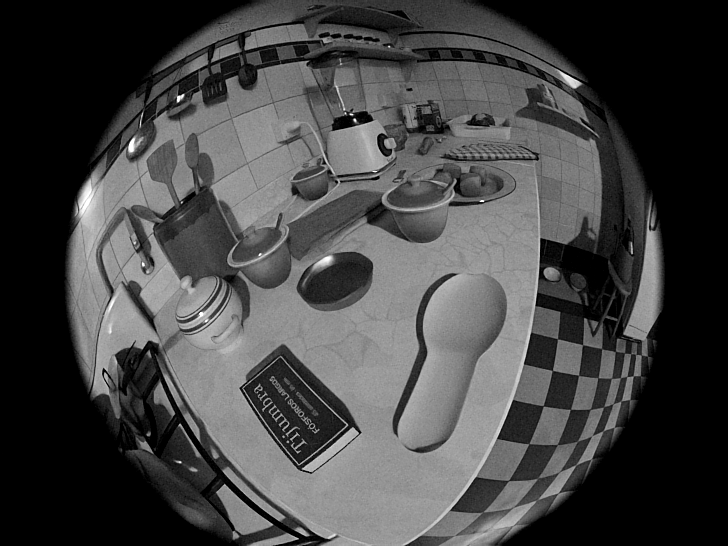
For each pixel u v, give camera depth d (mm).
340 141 588
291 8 263
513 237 331
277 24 349
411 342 249
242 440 194
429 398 193
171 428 201
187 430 200
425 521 103
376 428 189
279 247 329
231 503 138
